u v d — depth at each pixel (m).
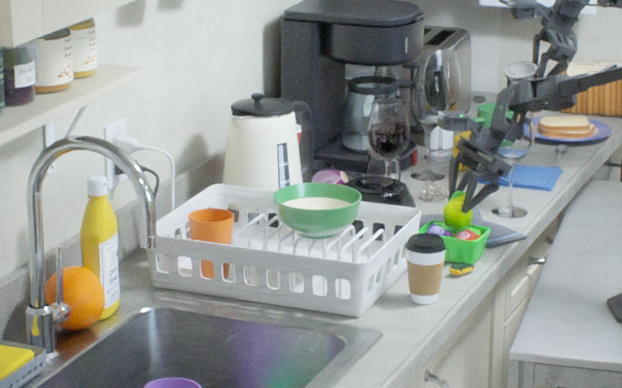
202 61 3.281
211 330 2.798
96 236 2.713
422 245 2.794
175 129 3.209
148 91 3.090
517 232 3.155
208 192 3.106
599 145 3.731
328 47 3.479
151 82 3.096
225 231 2.896
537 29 4.097
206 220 2.954
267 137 3.155
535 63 3.310
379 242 3.031
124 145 2.972
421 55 3.771
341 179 3.292
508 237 3.129
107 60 2.936
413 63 3.757
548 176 3.487
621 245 3.248
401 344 2.672
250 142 3.159
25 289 2.732
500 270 3.039
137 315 2.794
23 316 2.737
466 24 4.163
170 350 2.835
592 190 3.574
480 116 3.650
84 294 2.672
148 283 2.926
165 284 2.892
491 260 3.036
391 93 3.516
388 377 2.554
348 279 2.751
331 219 2.833
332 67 3.572
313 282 2.923
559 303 2.963
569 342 2.797
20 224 2.737
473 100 4.097
